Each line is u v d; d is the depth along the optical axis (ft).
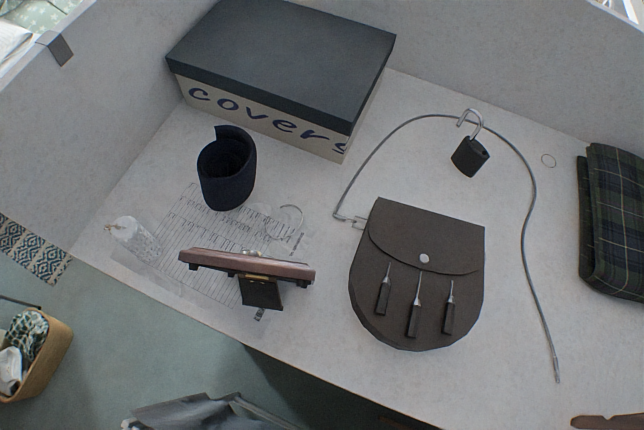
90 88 1.353
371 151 1.882
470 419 1.323
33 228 1.327
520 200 1.782
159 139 1.869
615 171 1.683
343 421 6.220
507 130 1.990
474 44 1.798
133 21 1.419
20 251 7.366
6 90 1.010
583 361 1.425
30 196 1.262
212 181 1.384
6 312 6.751
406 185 1.795
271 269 0.988
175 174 1.774
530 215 1.745
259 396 6.362
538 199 1.790
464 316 1.375
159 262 1.568
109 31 1.322
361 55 1.686
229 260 0.994
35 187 1.271
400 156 1.875
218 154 1.542
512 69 1.821
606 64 1.542
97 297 7.029
